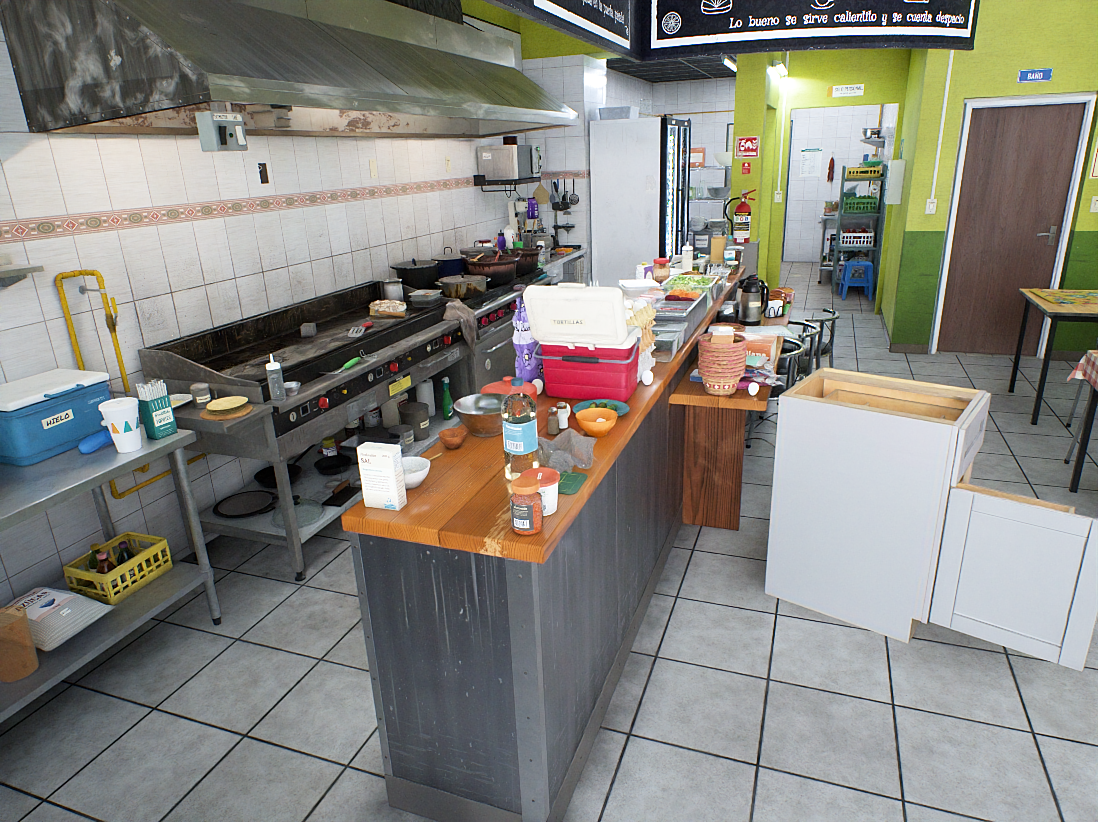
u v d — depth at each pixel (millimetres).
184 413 2889
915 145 5859
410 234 5151
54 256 2781
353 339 3682
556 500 1749
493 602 1708
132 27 2350
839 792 2087
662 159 6634
